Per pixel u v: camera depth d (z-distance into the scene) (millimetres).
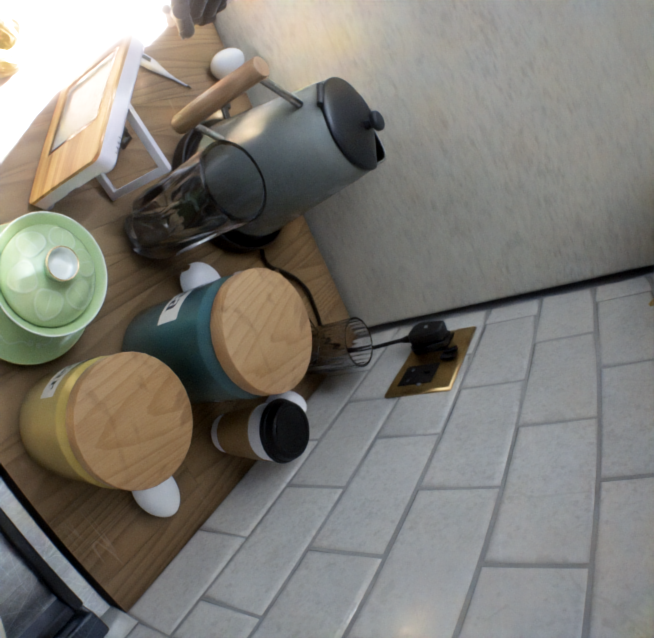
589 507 279
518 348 519
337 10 559
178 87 554
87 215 427
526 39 475
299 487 460
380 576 311
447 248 658
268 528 416
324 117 443
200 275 487
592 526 265
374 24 548
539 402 412
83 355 401
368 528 365
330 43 588
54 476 353
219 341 343
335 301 753
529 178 557
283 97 433
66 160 348
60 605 312
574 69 466
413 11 518
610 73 448
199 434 492
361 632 270
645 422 319
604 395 373
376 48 564
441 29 515
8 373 339
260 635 297
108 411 283
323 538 375
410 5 516
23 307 293
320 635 279
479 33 497
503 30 482
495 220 606
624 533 245
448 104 560
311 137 448
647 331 421
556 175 538
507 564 273
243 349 353
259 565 372
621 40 425
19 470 328
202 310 361
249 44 639
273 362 377
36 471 340
